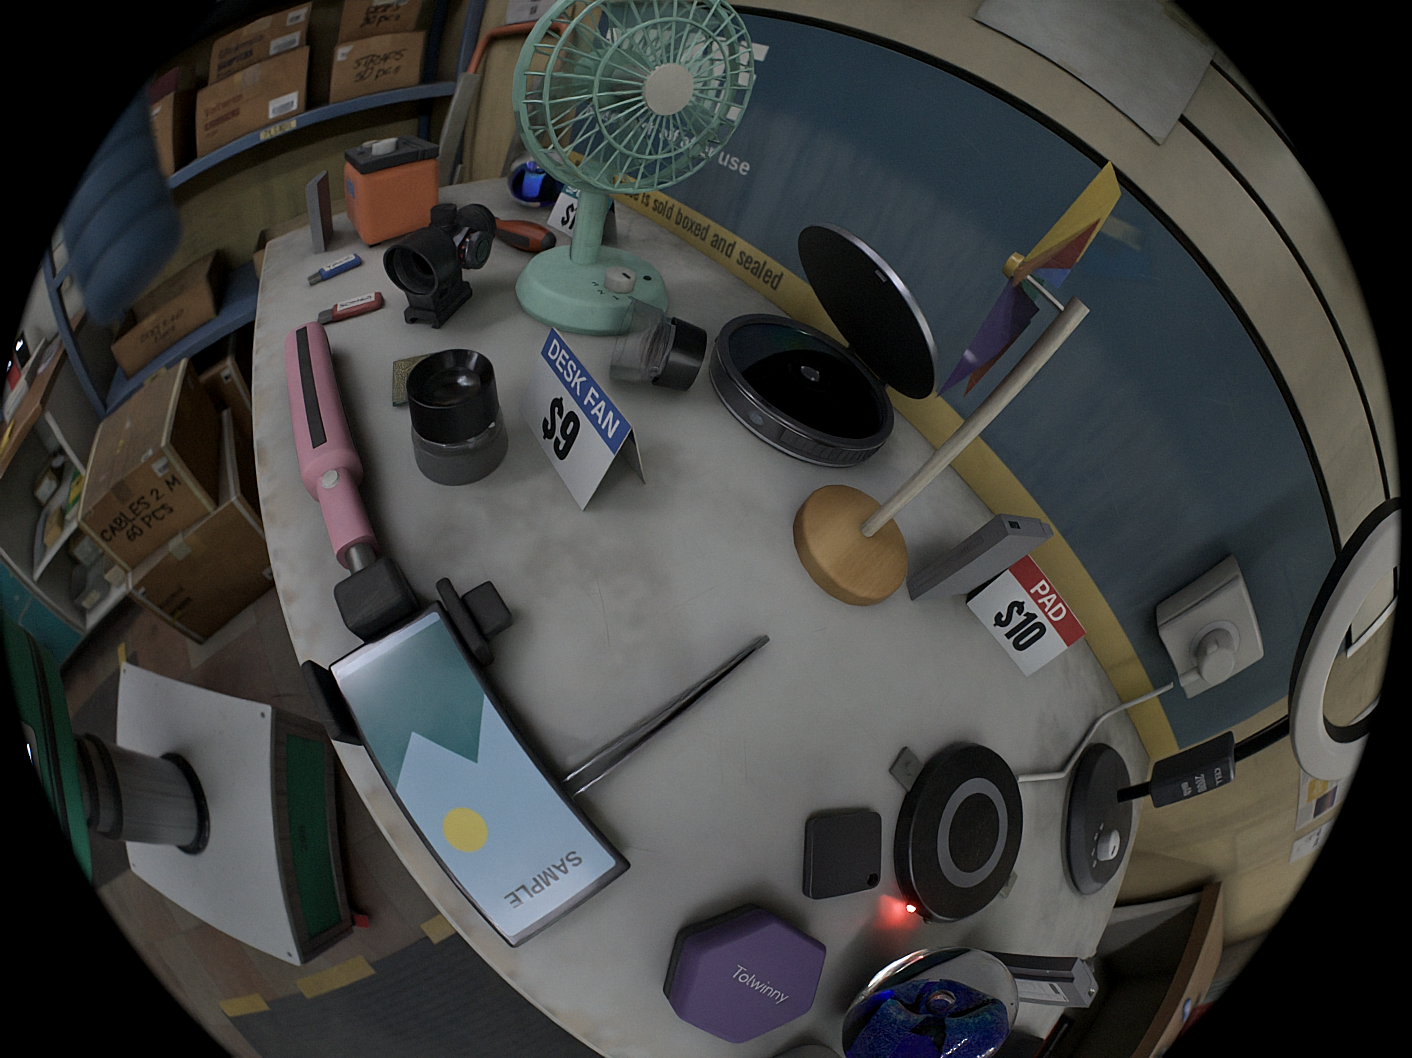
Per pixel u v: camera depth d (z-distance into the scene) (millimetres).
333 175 667
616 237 359
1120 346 174
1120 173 111
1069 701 227
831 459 257
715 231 374
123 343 262
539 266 266
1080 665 251
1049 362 222
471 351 171
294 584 133
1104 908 130
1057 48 76
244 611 700
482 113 558
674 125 328
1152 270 130
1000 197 187
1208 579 155
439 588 134
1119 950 207
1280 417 78
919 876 134
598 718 152
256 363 177
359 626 117
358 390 194
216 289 495
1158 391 163
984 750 177
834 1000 101
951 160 196
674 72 149
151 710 274
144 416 326
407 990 388
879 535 223
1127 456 199
